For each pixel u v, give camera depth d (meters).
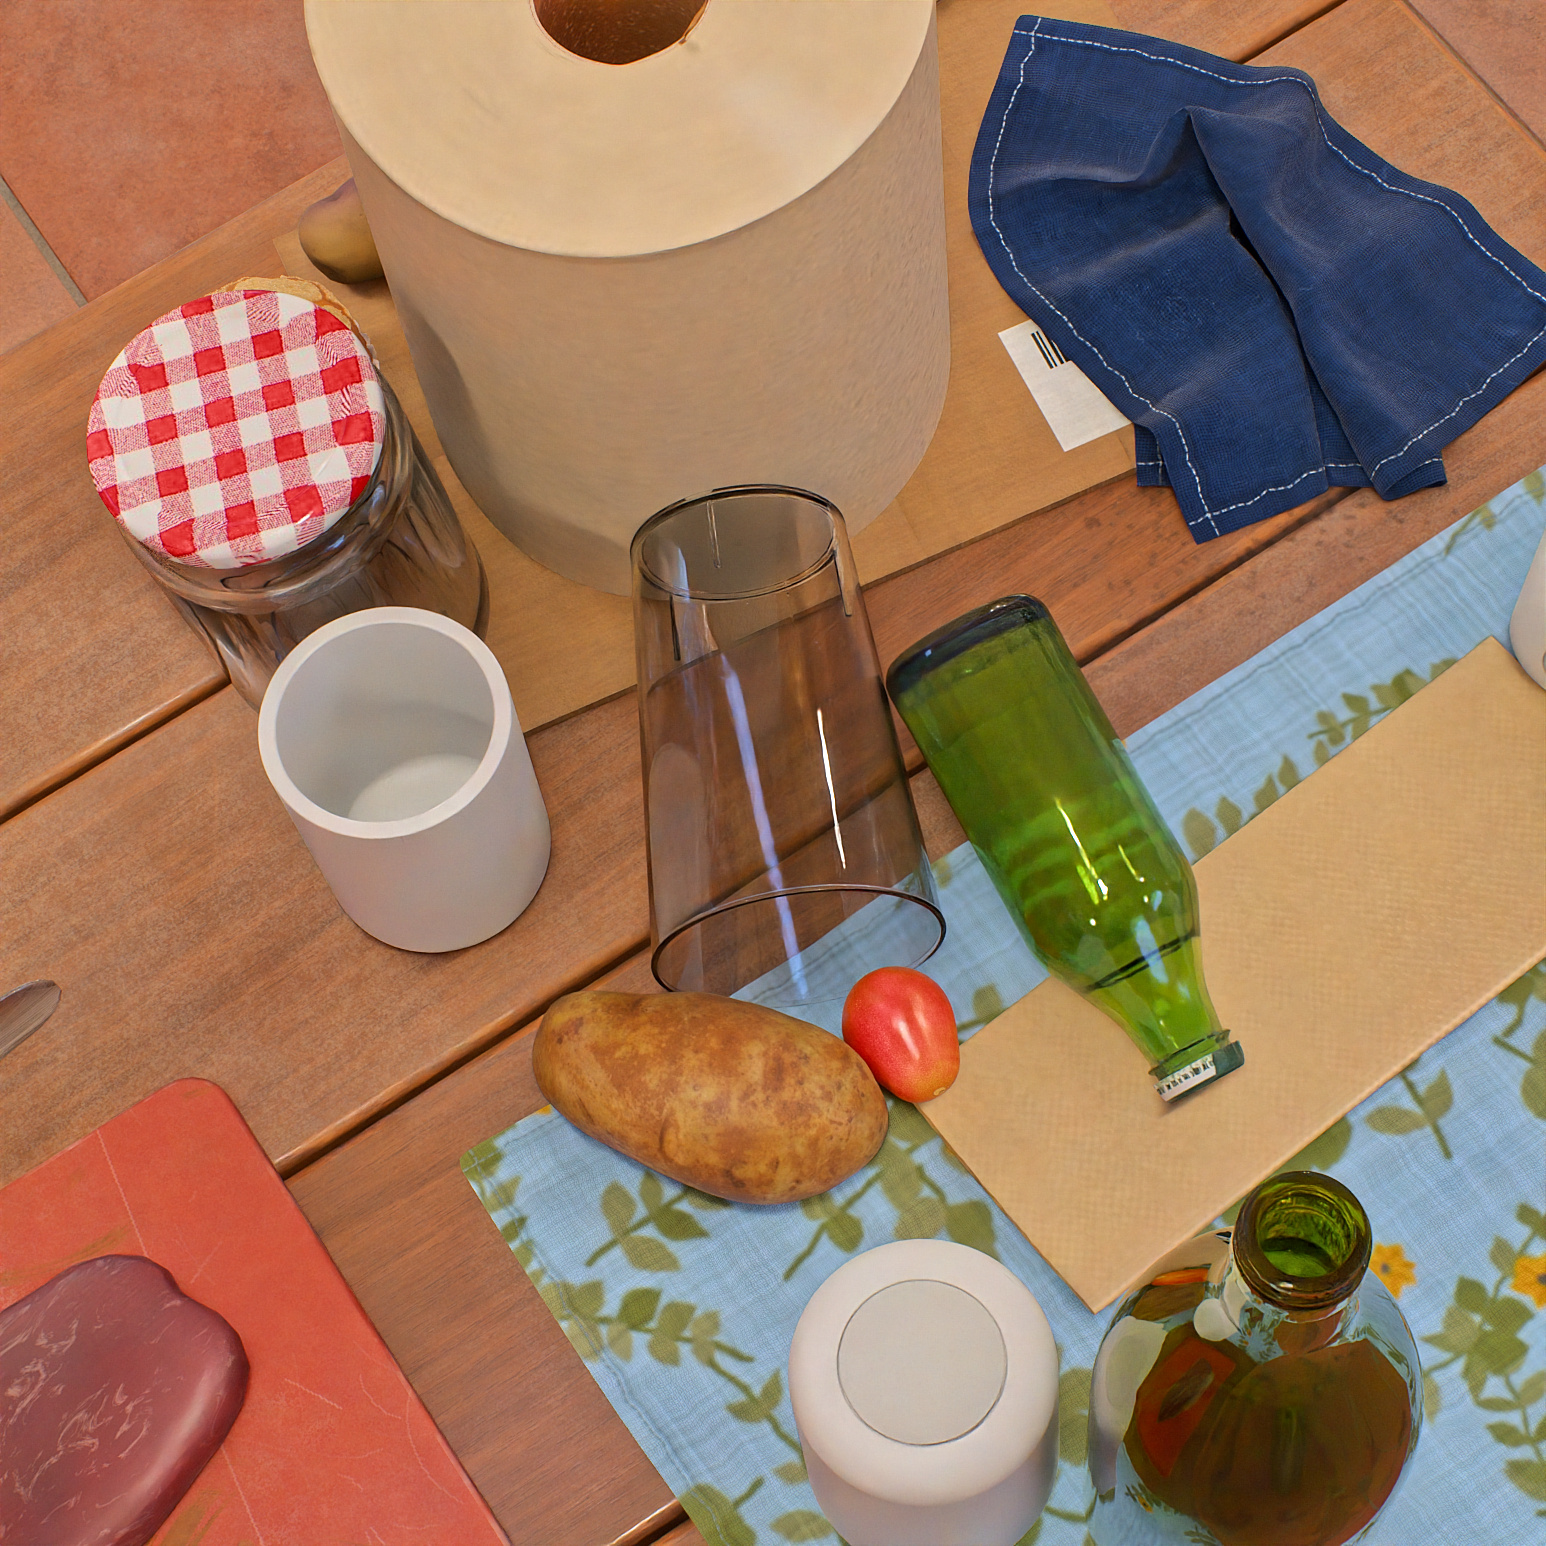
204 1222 0.969
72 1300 0.945
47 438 1.098
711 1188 0.944
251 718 1.050
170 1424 0.925
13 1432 0.932
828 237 0.897
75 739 1.052
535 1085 0.994
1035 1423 0.840
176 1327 0.937
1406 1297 0.948
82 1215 0.973
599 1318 0.962
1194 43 1.129
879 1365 0.845
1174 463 1.047
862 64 0.884
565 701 1.040
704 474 0.977
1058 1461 0.933
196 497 0.912
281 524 0.903
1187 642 1.038
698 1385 0.952
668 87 0.888
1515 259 1.083
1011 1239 0.962
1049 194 1.093
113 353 1.109
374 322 1.101
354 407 0.914
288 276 1.117
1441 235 1.081
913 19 0.889
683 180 0.874
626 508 0.996
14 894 1.032
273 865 1.029
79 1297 0.945
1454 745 1.009
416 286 0.938
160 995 1.014
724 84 0.886
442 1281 0.971
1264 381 1.053
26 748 1.052
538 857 0.997
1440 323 1.072
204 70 2.234
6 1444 0.931
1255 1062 0.974
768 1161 0.936
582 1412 0.953
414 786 1.027
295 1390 0.947
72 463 1.093
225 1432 0.935
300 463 0.911
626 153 0.879
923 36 0.886
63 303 2.166
